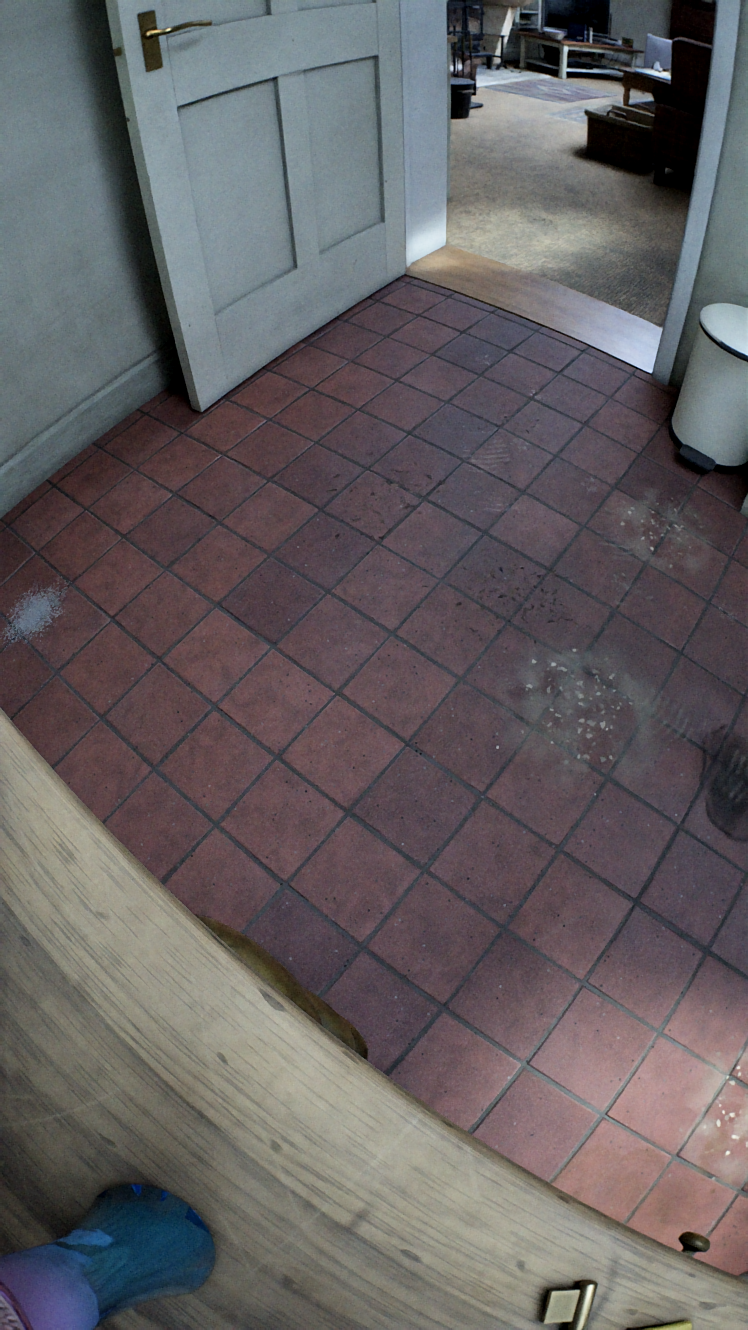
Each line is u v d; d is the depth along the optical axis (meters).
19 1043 0.168
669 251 2.243
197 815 1.152
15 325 1.293
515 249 2.181
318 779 1.180
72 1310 0.073
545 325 1.878
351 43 1.234
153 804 1.164
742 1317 0.107
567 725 1.212
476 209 2.404
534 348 1.814
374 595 1.373
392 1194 0.146
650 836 1.095
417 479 1.537
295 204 1.501
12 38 0.771
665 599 1.346
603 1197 0.783
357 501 1.508
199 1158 0.152
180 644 1.334
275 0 0.986
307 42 1.144
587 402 1.680
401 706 1.246
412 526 1.465
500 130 3.194
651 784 1.145
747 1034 0.898
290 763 1.197
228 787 1.178
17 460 1.507
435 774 1.177
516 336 1.849
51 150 1.059
